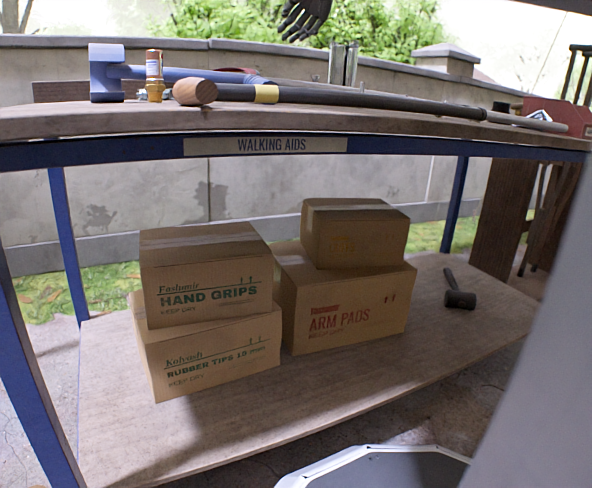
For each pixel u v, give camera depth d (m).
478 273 1.405
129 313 1.013
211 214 1.913
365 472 0.570
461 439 0.917
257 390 0.782
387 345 0.957
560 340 0.101
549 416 0.101
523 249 2.313
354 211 0.929
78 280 0.910
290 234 2.176
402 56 4.070
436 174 2.552
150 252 0.700
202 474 0.793
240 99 0.428
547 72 16.466
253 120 0.362
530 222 1.833
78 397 0.725
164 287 0.672
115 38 1.372
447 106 0.564
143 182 1.683
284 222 2.126
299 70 1.821
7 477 0.710
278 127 0.377
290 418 0.715
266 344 0.816
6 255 1.493
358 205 0.980
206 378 0.763
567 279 0.100
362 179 2.276
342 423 0.968
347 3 4.330
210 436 0.658
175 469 0.584
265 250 0.743
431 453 0.606
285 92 0.445
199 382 0.757
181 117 0.329
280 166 1.989
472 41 16.783
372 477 0.561
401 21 3.914
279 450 0.875
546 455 0.099
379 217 0.894
